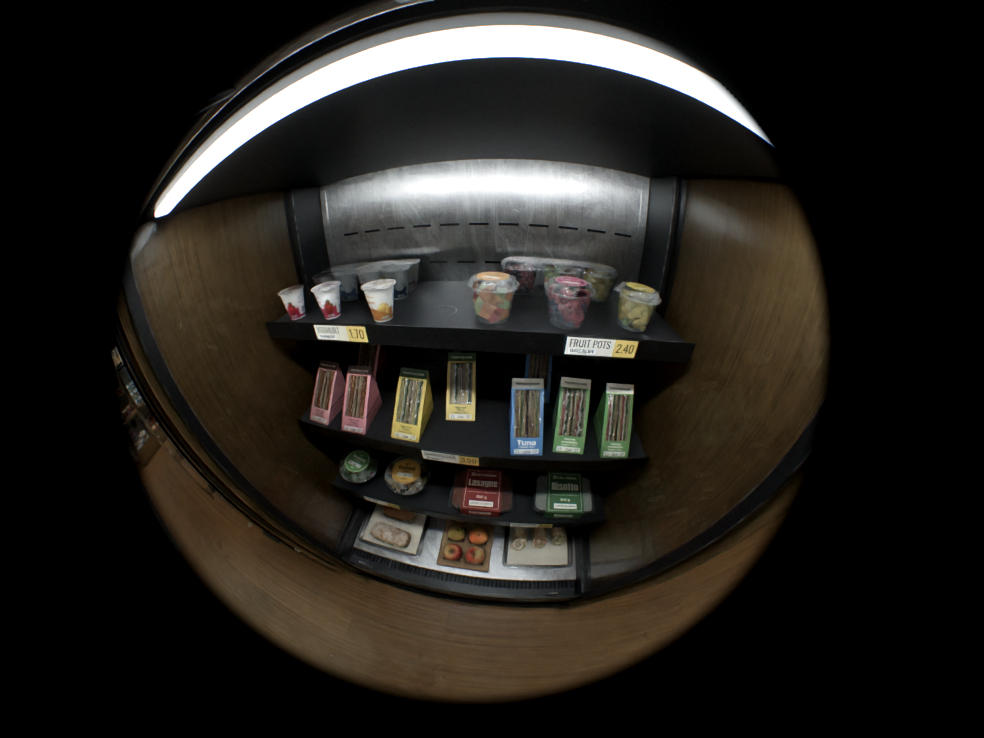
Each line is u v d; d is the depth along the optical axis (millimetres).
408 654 554
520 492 721
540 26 61
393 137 289
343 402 658
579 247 583
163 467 1032
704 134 129
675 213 389
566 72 111
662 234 444
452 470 805
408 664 501
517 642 624
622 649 450
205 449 300
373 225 630
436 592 761
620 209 511
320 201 602
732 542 165
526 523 619
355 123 205
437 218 602
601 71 97
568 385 555
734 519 166
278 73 68
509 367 800
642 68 68
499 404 666
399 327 426
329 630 583
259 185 336
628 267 581
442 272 676
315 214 595
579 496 644
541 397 550
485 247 625
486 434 579
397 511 906
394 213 607
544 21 56
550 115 212
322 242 653
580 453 508
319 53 65
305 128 175
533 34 65
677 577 704
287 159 256
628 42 54
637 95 116
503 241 610
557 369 777
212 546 725
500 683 415
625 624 579
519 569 722
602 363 740
